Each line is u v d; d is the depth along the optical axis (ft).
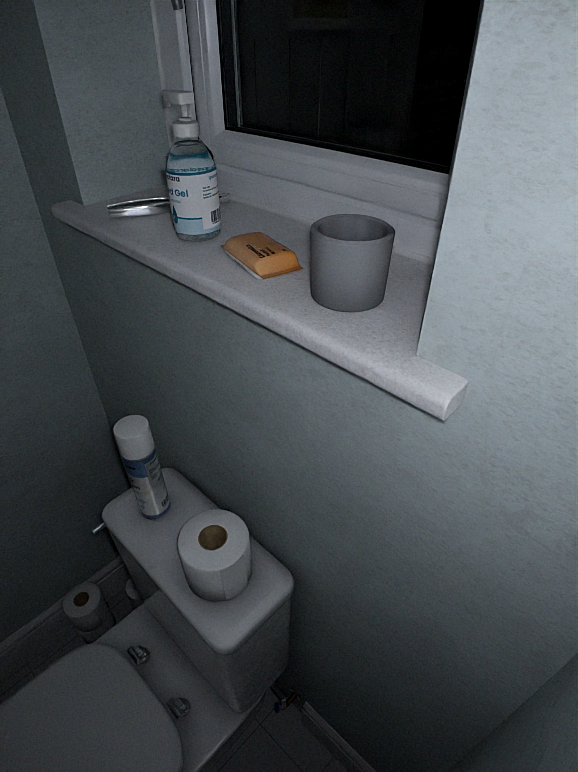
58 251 2.923
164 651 3.376
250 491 2.544
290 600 2.602
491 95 0.857
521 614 1.476
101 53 2.075
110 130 2.269
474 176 0.953
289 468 2.110
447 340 1.195
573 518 1.171
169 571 2.539
